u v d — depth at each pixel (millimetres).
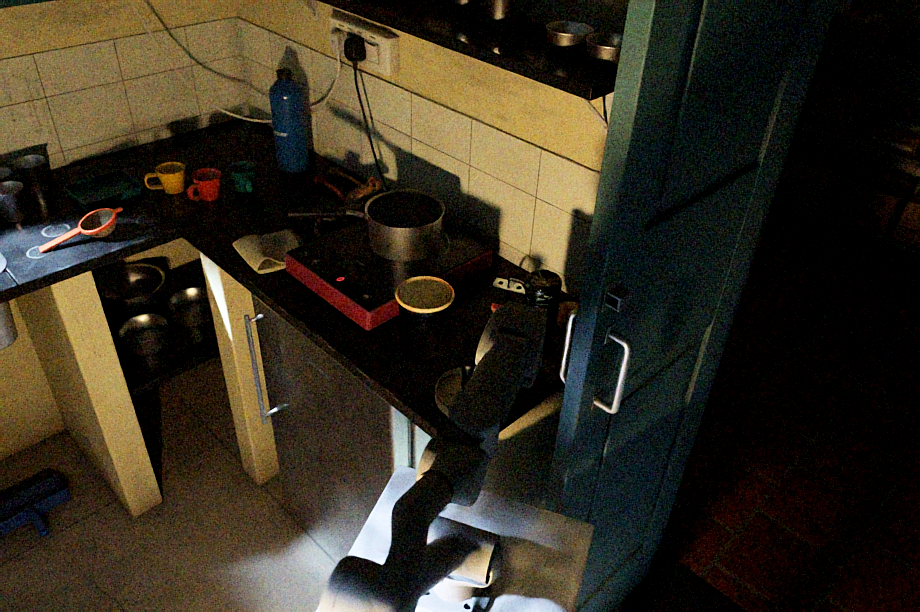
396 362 1392
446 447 842
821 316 3046
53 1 1790
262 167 2022
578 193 1467
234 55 2186
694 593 1981
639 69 832
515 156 1552
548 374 1386
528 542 1121
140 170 1973
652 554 1938
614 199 931
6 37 1753
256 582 1945
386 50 1670
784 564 2068
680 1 821
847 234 3617
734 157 1138
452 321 1503
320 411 1650
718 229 1219
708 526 2161
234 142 2143
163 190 1890
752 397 2624
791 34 1096
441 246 1619
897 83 3413
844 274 3317
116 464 1952
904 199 3385
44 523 2060
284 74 1865
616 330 1108
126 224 1747
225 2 2102
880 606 1976
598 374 1135
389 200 1640
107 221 1754
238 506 2138
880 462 2400
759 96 1101
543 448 1495
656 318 1202
